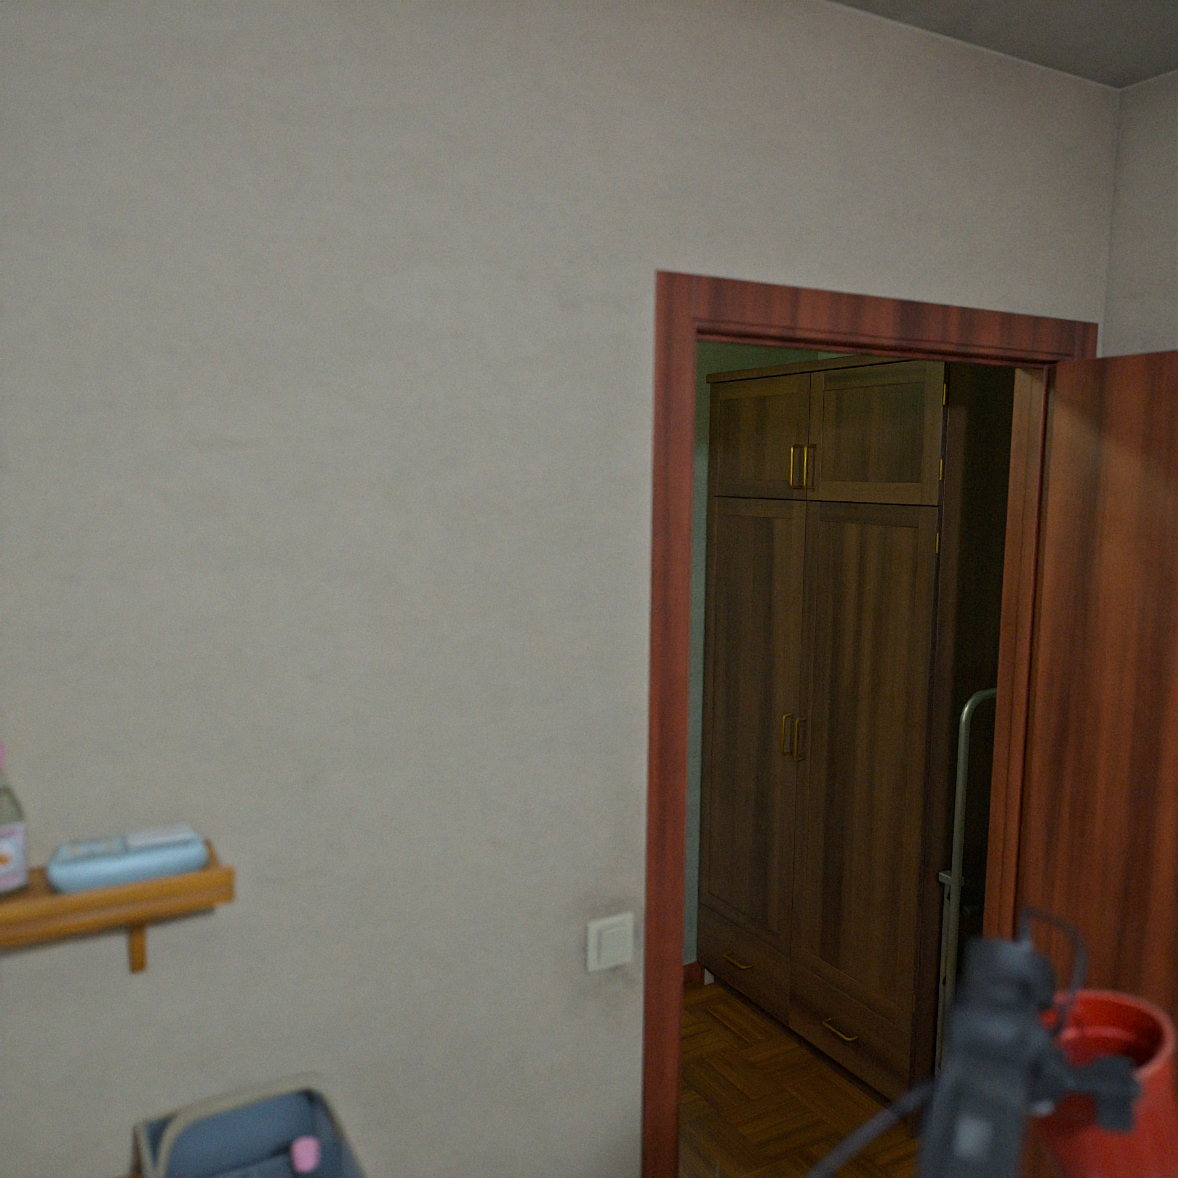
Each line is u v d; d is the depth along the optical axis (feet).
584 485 4.902
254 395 4.115
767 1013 11.122
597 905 5.208
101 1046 4.104
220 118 3.941
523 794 4.925
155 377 3.930
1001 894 7.145
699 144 5.005
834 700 9.666
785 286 5.333
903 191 5.684
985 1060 2.529
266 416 4.147
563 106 4.632
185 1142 4.115
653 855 5.322
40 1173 4.045
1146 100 6.324
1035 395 6.700
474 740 4.766
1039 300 6.327
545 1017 5.129
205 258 3.970
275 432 4.172
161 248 3.891
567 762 5.027
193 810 4.178
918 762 8.784
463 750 4.744
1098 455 6.202
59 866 3.619
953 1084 2.470
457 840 4.780
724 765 11.242
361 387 4.324
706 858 11.619
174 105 3.858
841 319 5.542
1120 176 6.495
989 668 8.997
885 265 5.680
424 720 4.632
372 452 4.378
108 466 3.884
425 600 4.570
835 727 9.673
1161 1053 3.170
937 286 5.891
